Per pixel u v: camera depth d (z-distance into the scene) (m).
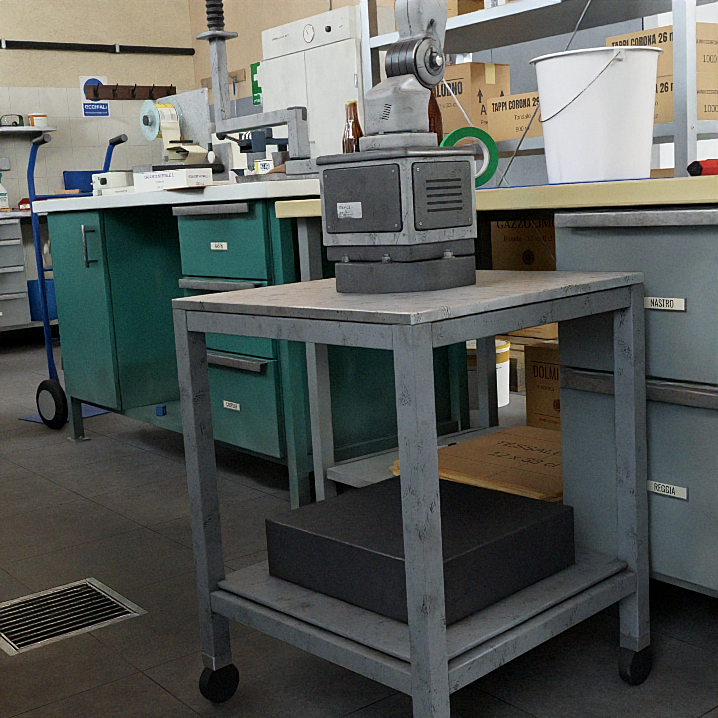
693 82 2.393
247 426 2.815
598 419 1.830
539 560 1.661
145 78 7.428
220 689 1.777
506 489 2.222
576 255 1.817
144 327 3.529
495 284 1.609
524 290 1.491
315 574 1.672
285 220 2.600
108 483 3.265
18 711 1.799
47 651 2.039
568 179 2.169
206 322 1.629
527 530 1.633
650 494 1.762
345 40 5.245
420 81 1.625
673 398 1.666
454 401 3.038
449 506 1.757
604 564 1.725
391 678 1.431
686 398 1.646
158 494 3.106
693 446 1.679
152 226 3.515
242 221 2.687
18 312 6.391
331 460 2.602
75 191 6.543
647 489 1.764
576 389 1.860
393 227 1.550
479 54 5.336
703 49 2.522
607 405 1.809
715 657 1.846
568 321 1.853
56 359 6.103
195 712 1.758
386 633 1.505
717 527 1.664
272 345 2.661
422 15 1.625
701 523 1.687
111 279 3.441
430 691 1.375
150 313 3.538
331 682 1.838
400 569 1.522
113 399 3.508
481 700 1.741
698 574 1.706
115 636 2.091
